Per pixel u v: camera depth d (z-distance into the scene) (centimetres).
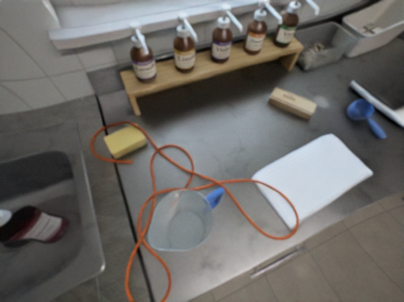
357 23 92.9
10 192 69.2
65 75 64.1
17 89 62.8
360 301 125.7
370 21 95.6
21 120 66.6
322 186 59.5
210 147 65.1
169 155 63.1
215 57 66.1
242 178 60.6
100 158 61.0
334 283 128.0
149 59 56.2
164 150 63.9
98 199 55.8
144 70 58.0
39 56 57.8
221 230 53.5
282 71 83.5
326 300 123.9
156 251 50.5
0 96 63.3
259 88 78.4
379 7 91.8
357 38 83.9
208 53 70.4
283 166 62.0
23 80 61.4
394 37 90.8
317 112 74.1
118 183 58.2
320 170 62.0
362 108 73.1
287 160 63.2
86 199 55.3
